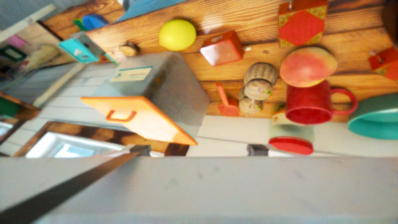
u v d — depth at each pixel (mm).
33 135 1067
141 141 706
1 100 1162
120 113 410
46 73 1943
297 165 59
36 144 1020
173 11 321
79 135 892
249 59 374
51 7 1357
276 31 302
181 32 298
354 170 55
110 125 883
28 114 1293
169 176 52
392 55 266
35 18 1278
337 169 56
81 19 1080
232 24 312
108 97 354
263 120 589
